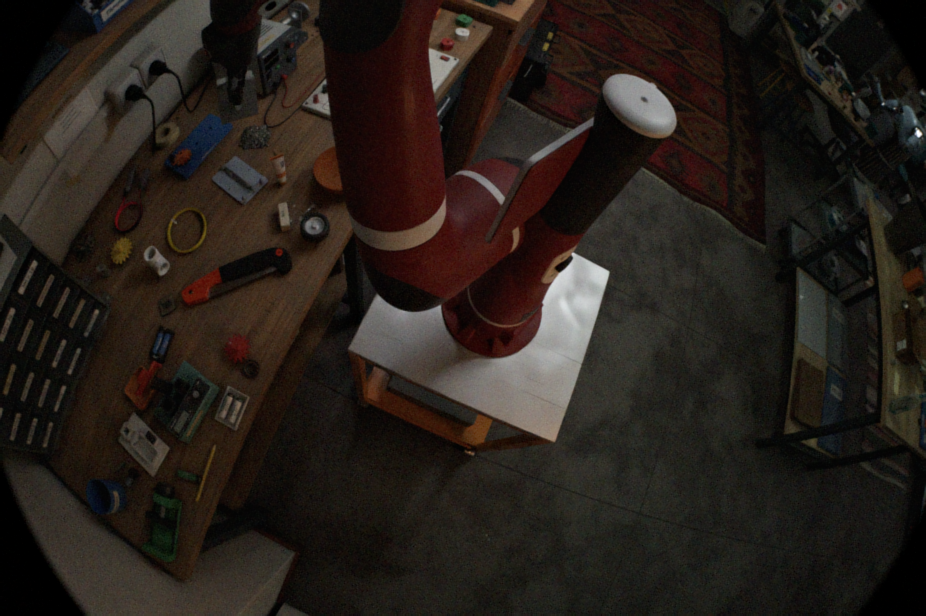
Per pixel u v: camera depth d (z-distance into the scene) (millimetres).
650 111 386
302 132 978
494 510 1629
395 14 259
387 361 868
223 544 997
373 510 1540
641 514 1729
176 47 812
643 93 394
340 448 1595
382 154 365
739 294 2249
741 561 1722
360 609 1385
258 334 808
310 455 1560
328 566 1424
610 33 2850
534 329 942
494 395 889
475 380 892
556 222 561
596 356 1934
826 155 2983
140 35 662
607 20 2922
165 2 669
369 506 1542
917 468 2266
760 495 1867
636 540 1683
